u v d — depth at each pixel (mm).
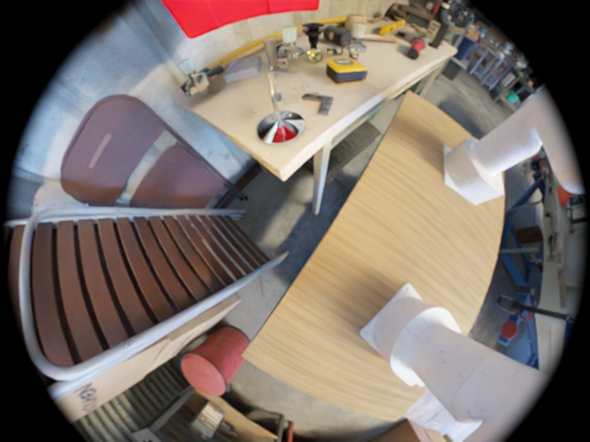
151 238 366
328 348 227
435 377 81
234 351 725
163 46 159
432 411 621
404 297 217
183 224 526
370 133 863
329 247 248
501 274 722
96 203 285
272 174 1047
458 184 219
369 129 865
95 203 282
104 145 217
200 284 398
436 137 250
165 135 413
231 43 279
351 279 238
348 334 227
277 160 211
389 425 671
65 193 175
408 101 269
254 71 239
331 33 215
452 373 67
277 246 983
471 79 1002
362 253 241
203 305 334
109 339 126
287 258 968
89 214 209
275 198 1023
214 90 261
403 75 217
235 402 857
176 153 471
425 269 224
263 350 237
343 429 726
